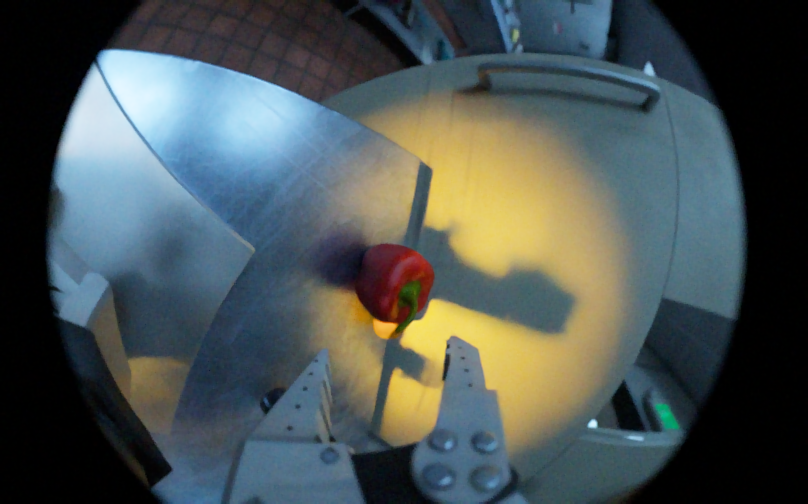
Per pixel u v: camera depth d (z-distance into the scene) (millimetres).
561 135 203
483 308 282
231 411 105
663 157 101
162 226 59
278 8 487
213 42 364
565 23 1003
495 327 269
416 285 196
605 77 113
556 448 169
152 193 51
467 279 297
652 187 123
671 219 104
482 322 282
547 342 221
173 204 62
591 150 179
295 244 150
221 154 89
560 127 202
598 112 160
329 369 80
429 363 335
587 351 181
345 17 798
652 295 124
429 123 326
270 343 142
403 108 357
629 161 143
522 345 243
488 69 211
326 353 86
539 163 228
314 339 183
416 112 340
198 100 64
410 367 359
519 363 242
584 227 196
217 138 83
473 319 290
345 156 170
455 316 308
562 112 196
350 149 172
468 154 290
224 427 95
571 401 180
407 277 183
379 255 188
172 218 63
